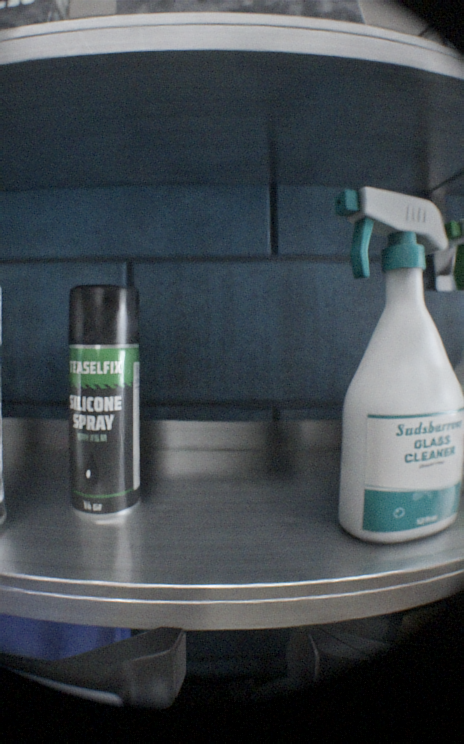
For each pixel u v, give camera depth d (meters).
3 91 0.263
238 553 0.227
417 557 0.204
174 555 0.226
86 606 0.194
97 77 0.256
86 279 0.466
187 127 0.331
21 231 0.470
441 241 0.252
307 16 0.275
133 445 0.293
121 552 0.228
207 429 0.450
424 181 0.427
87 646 0.343
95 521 0.270
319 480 0.347
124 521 0.271
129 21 0.207
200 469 0.385
